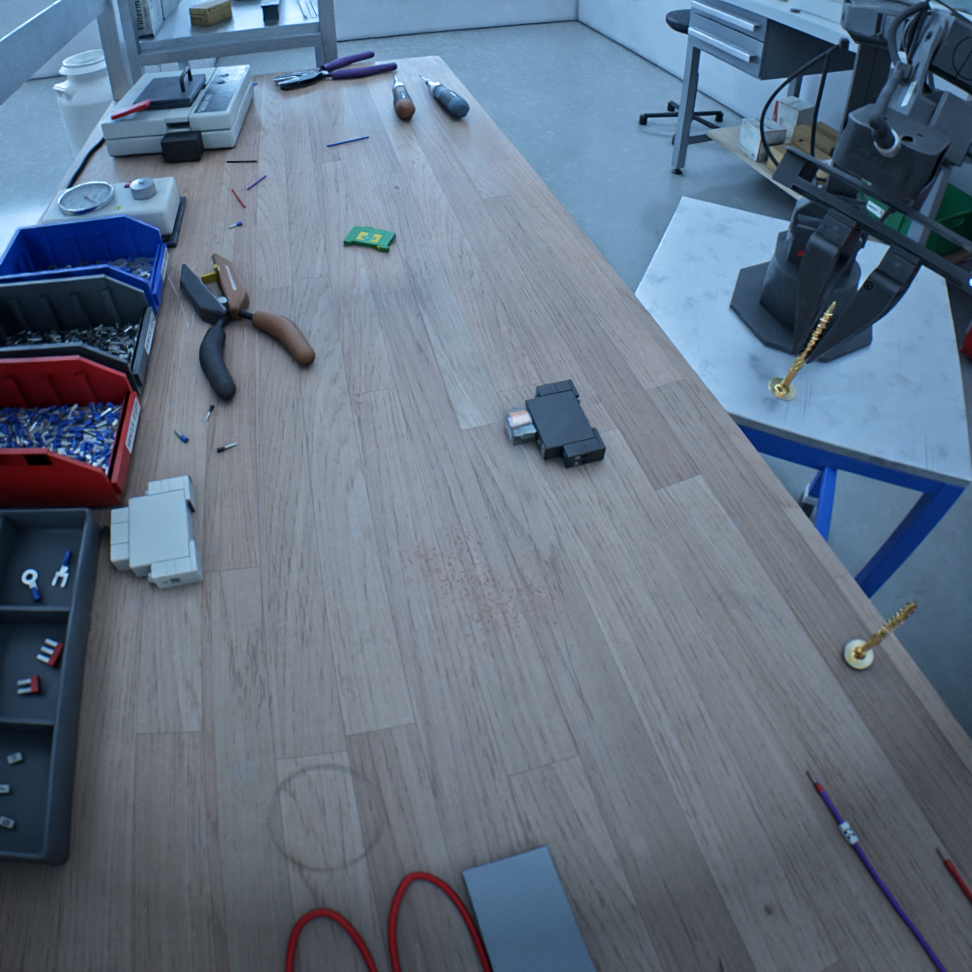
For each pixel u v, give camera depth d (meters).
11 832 0.174
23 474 0.368
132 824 0.196
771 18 1.795
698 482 0.406
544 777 0.230
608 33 4.505
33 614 0.294
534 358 0.548
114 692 0.268
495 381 0.525
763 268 0.835
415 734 0.258
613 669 0.286
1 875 0.152
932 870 0.130
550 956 0.137
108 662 0.286
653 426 0.462
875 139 0.222
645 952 0.135
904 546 0.530
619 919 0.152
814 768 0.203
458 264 0.689
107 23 1.151
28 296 0.547
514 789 0.225
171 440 0.464
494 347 0.565
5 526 0.351
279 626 0.322
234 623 0.322
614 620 0.316
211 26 1.462
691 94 2.437
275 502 0.414
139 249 0.681
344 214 0.795
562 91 3.544
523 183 0.851
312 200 0.830
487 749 0.248
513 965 0.135
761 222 0.960
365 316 0.613
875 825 0.162
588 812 0.208
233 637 0.313
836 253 0.313
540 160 2.775
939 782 0.170
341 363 0.553
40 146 3.108
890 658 0.248
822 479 1.009
